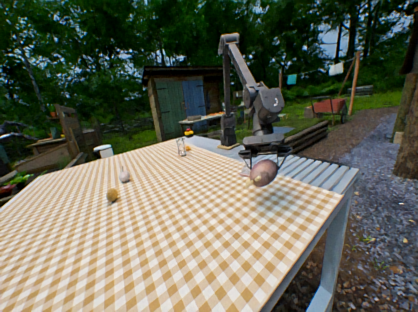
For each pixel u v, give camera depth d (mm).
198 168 781
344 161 2347
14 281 336
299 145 2946
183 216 455
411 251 1041
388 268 965
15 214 613
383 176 1861
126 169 929
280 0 12475
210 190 568
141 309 254
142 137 7217
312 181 545
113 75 9428
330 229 639
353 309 816
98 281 309
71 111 3444
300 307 854
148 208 519
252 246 332
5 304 294
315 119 3652
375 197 1559
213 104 7136
